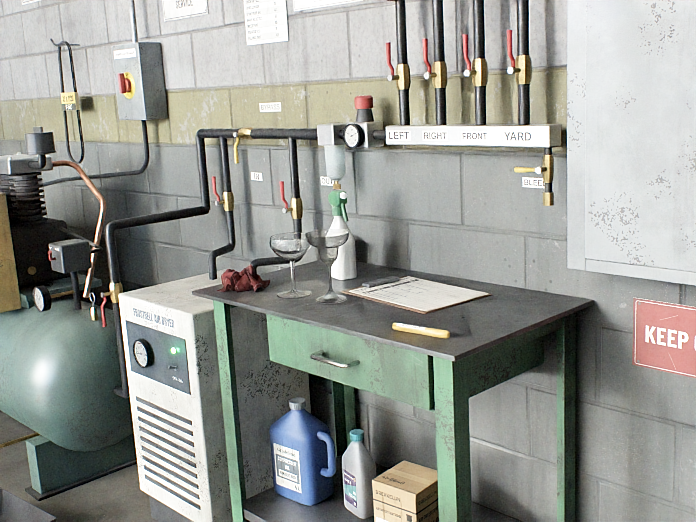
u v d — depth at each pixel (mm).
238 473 2368
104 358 2865
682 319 1830
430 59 2212
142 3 3164
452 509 1775
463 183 2213
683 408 1873
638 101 1660
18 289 3084
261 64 2721
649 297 1884
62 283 3224
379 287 2195
